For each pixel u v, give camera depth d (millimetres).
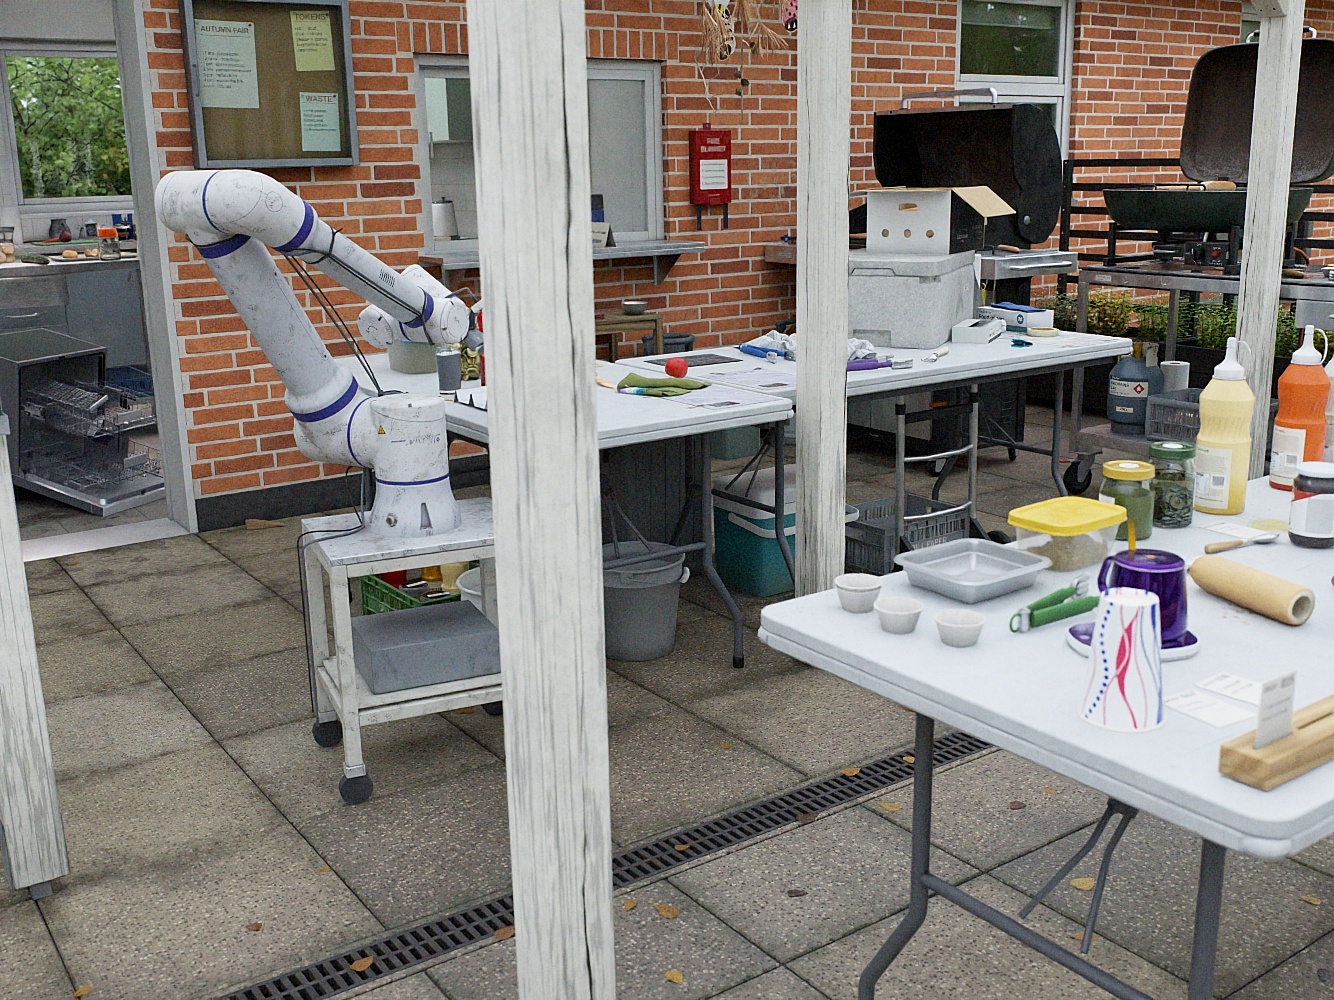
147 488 5472
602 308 5840
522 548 1523
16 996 2194
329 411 2856
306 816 2796
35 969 2268
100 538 4928
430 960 2277
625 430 3010
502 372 1496
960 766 2961
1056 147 5623
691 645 3737
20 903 2476
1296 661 1550
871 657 1592
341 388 2856
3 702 2358
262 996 2186
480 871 2562
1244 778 1247
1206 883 1432
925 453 6082
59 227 8280
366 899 2471
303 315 2771
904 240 4386
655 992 2177
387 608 3810
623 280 5878
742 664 3560
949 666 1559
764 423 3321
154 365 5013
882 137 6139
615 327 5425
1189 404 4871
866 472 5738
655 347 5565
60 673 3617
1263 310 4394
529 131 1404
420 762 3037
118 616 4074
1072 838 2638
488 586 3199
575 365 1491
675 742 3115
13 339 5557
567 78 1417
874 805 2791
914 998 2147
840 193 3247
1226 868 2513
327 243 2631
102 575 4493
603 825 1640
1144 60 7616
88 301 8089
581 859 1631
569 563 1538
